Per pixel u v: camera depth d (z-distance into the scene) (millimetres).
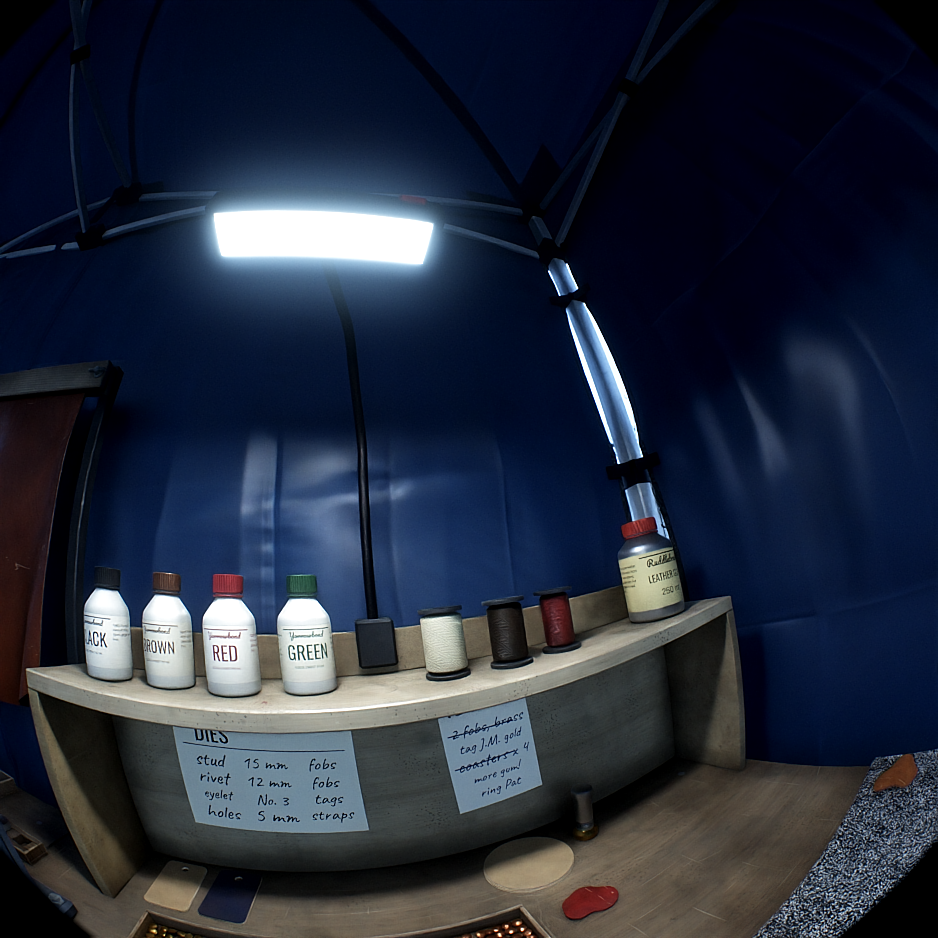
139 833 122
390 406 564
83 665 180
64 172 370
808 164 233
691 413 524
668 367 569
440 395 605
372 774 269
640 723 368
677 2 260
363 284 668
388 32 504
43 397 276
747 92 268
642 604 363
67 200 447
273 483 470
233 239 219
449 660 279
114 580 213
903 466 201
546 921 119
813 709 256
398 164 792
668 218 521
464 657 289
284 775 240
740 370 433
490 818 273
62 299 407
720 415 472
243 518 430
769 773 212
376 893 167
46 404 276
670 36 338
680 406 547
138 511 373
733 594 428
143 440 412
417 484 513
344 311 345
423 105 681
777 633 351
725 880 94
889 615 196
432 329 653
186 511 398
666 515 570
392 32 506
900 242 154
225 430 463
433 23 467
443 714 220
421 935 104
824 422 312
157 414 434
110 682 164
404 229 251
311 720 192
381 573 458
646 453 623
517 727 332
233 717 173
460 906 152
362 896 160
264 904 114
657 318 579
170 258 538
